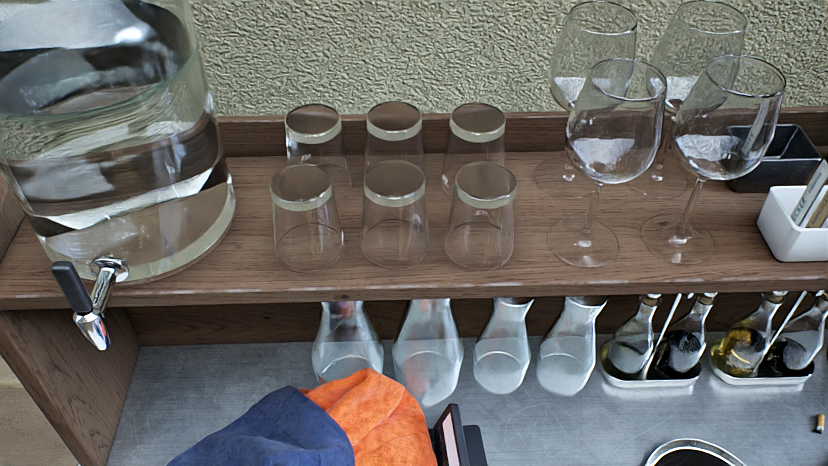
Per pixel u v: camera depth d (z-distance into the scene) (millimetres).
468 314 1052
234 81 846
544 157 818
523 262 700
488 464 948
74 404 850
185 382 1035
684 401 1021
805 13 812
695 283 689
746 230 735
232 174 791
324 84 854
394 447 908
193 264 694
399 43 817
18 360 737
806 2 802
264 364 1058
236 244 714
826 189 712
